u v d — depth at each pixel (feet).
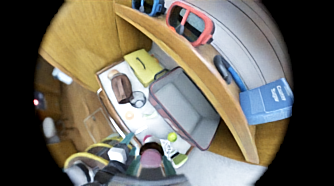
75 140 1.961
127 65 1.730
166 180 0.183
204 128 1.313
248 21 0.323
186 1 0.663
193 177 0.685
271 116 0.182
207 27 0.352
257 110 0.299
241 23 0.403
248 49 0.508
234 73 0.593
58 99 2.064
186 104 1.768
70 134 1.935
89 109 3.057
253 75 0.590
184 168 0.977
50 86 1.456
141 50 1.715
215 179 0.444
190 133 1.487
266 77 0.429
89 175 0.419
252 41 0.416
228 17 0.473
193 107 1.773
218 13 0.525
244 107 0.429
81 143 2.078
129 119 1.279
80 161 0.529
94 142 2.462
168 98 1.690
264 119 0.240
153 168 0.212
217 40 0.777
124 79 1.194
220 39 0.736
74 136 2.028
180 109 1.666
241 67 0.699
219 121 1.137
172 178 0.195
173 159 0.947
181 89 1.753
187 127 1.531
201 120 1.636
